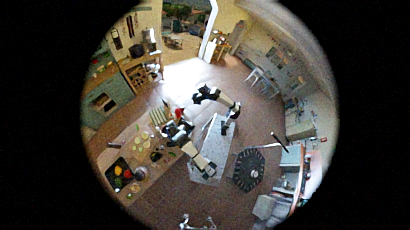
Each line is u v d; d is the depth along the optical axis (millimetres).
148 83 1597
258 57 4147
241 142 1889
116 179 276
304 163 1216
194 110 1857
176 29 4241
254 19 2119
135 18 432
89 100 423
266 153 2001
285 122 3330
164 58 2395
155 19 711
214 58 3333
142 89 1598
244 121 2241
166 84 1912
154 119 687
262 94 3560
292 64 2843
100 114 729
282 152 2288
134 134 557
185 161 1305
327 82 775
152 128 656
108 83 664
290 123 2925
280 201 912
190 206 881
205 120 1837
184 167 1246
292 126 2659
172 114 735
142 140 557
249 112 2505
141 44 853
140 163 473
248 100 2793
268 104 3354
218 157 771
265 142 2182
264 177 1598
